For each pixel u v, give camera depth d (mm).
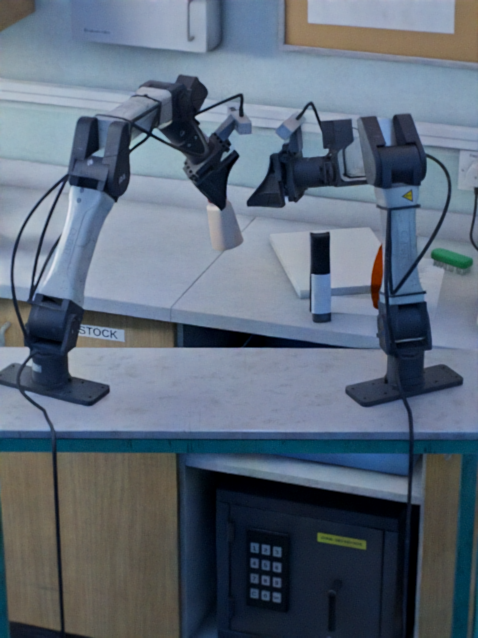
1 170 4188
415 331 3153
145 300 3615
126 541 3856
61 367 3170
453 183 3856
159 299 3619
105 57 4008
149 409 3132
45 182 4162
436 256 3748
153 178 4068
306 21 3811
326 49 3815
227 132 3480
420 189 3885
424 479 3589
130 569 3881
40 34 4039
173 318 3590
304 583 3823
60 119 4102
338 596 3808
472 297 3625
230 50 3906
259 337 3974
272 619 3884
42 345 3176
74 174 3203
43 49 4050
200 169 3473
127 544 3858
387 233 3082
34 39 4048
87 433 3068
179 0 3806
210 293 3645
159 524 3812
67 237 3185
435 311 3564
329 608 3769
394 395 3155
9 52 4080
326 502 3754
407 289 3139
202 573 3966
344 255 3771
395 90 3820
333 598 3757
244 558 3849
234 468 3729
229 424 3082
